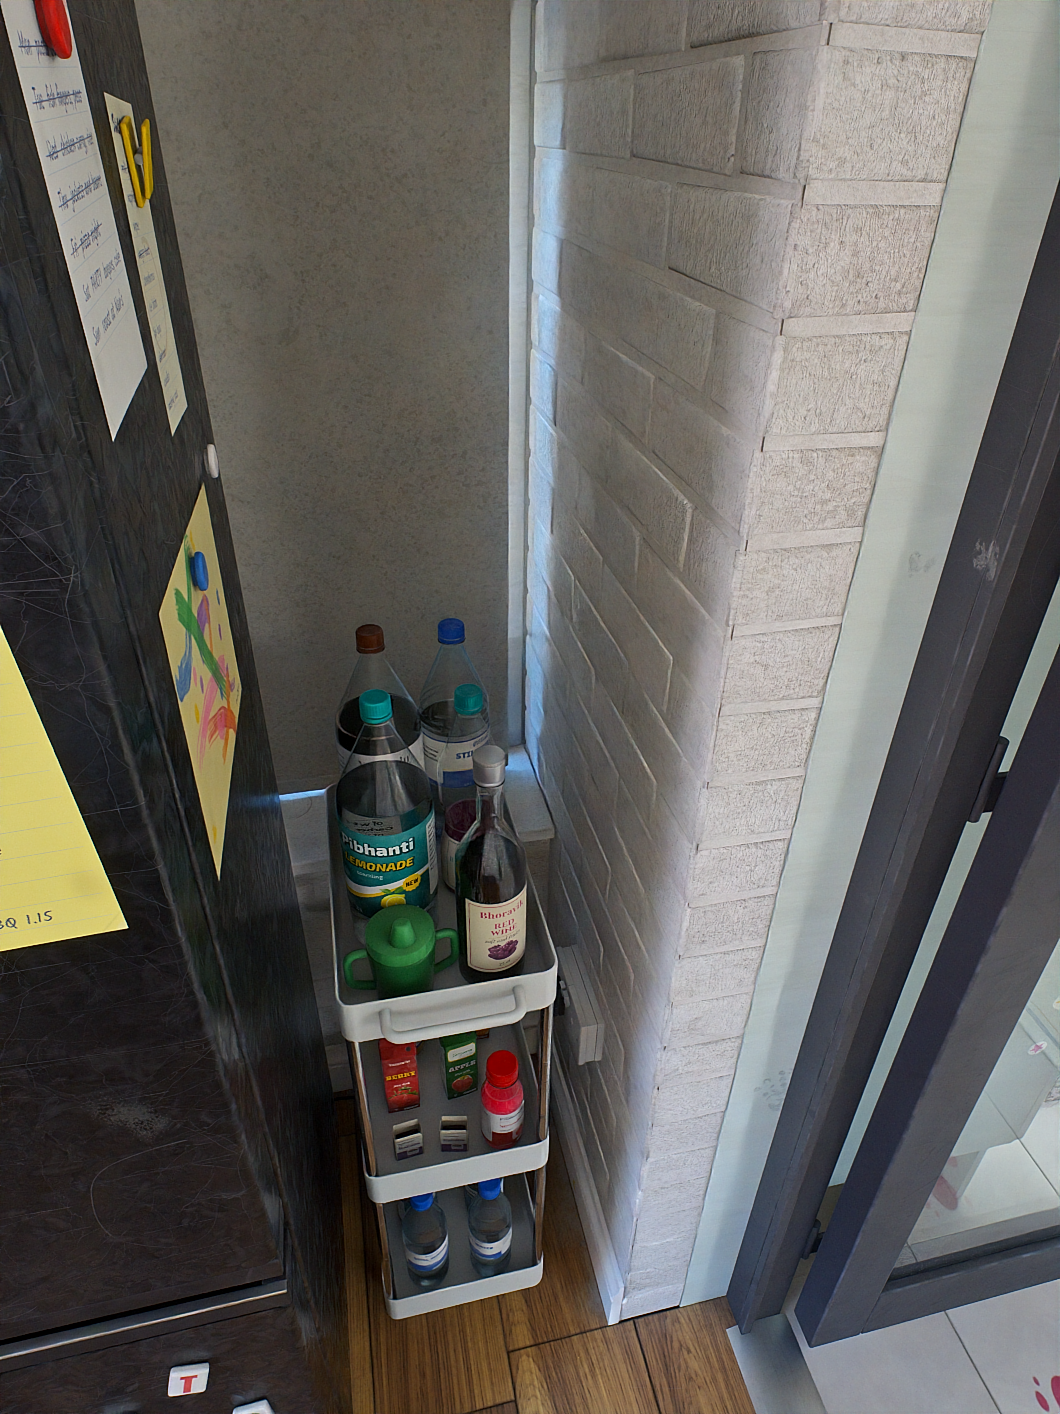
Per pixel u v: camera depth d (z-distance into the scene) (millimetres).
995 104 522
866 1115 1285
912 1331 1354
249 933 760
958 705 706
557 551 1202
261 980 800
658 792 903
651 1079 1041
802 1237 1230
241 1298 743
